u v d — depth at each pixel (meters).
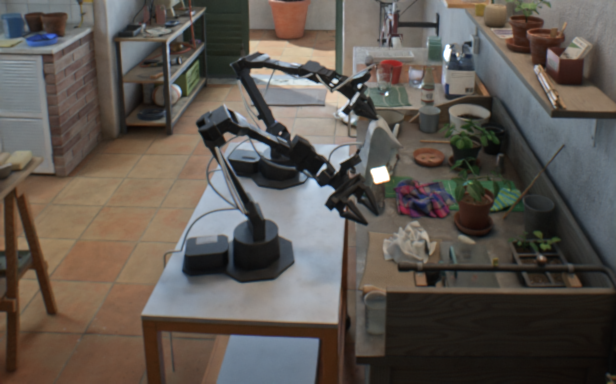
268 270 1.539
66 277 2.723
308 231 1.726
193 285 1.490
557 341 1.226
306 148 1.567
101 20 4.015
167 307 1.410
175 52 4.859
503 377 1.286
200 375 2.191
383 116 2.407
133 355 2.277
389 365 1.270
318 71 1.887
